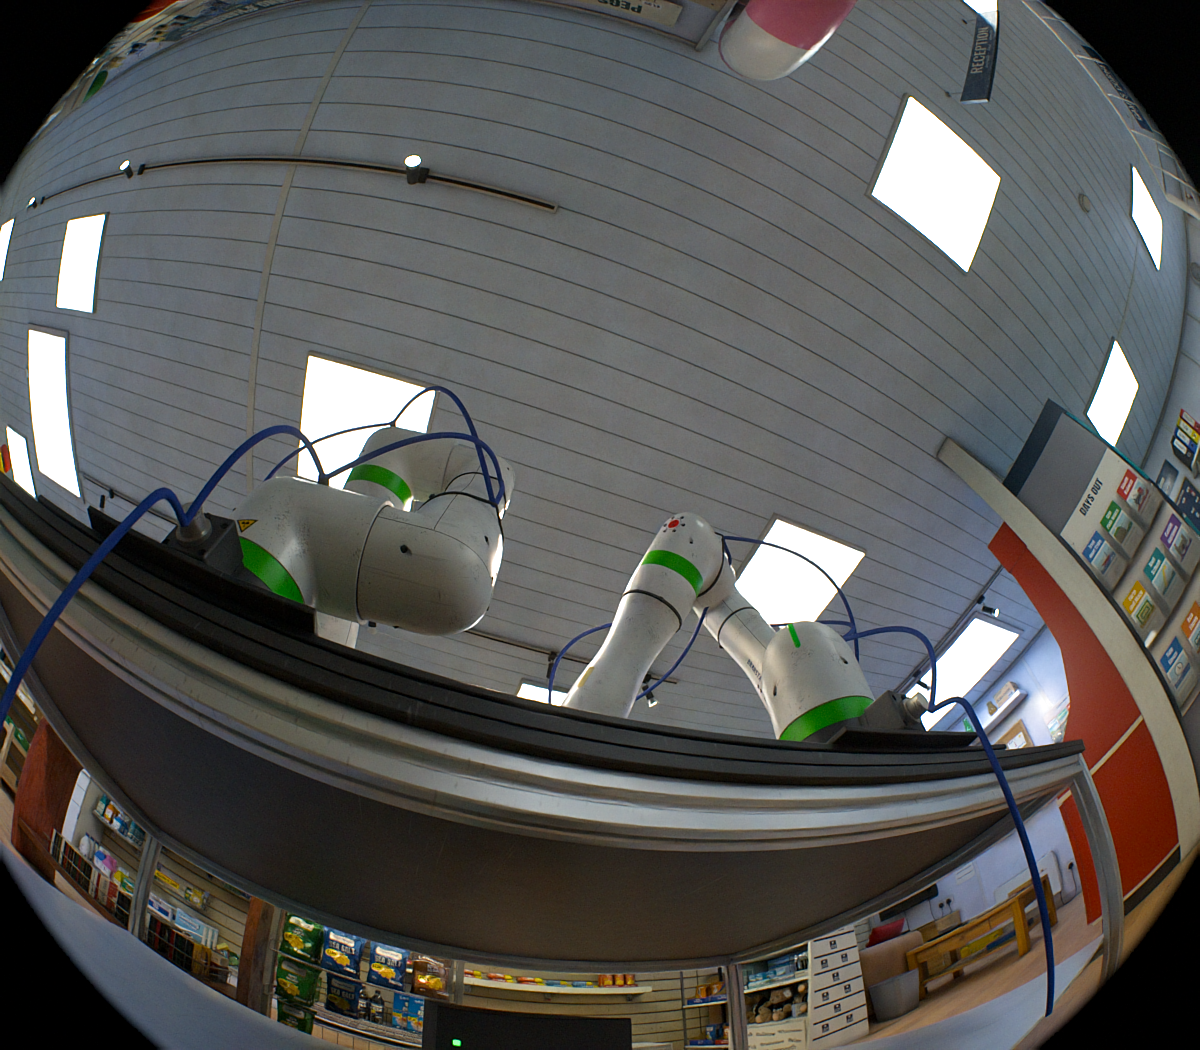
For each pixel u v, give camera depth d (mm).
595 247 1555
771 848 309
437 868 445
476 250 1546
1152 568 740
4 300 924
